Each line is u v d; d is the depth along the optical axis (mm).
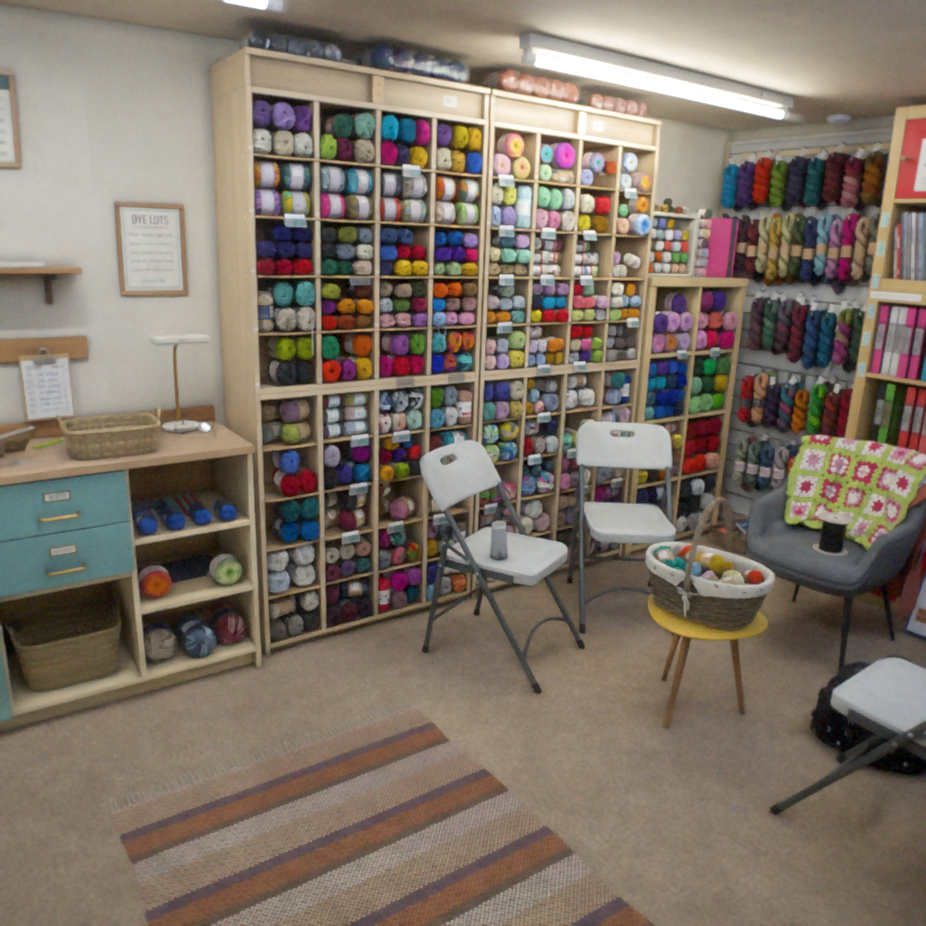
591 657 3121
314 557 3131
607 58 2754
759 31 2422
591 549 4009
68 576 2450
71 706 2618
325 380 2903
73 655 2591
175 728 2564
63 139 2539
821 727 2572
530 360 3469
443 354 3225
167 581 2723
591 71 2746
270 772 2363
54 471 2343
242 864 2000
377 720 2653
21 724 2533
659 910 1906
